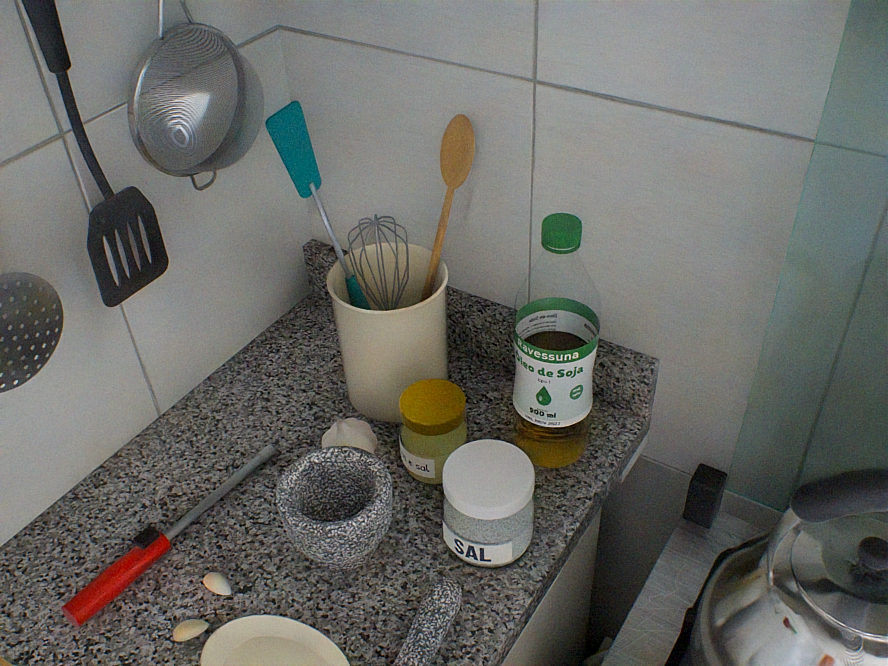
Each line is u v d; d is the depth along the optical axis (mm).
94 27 720
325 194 1007
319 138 961
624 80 721
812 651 565
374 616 738
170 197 850
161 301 885
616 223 806
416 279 918
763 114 673
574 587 870
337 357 999
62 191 745
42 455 818
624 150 759
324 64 896
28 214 724
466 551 751
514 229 880
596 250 837
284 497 739
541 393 793
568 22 720
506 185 854
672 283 810
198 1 802
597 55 722
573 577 852
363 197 975
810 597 574
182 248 886
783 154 683
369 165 942
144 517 830
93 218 723
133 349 873
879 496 525
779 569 603
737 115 685
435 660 704
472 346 985
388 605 745
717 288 786
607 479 843
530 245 882
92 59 728
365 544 737
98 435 870
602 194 797
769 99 664
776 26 632
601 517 1062
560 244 710
